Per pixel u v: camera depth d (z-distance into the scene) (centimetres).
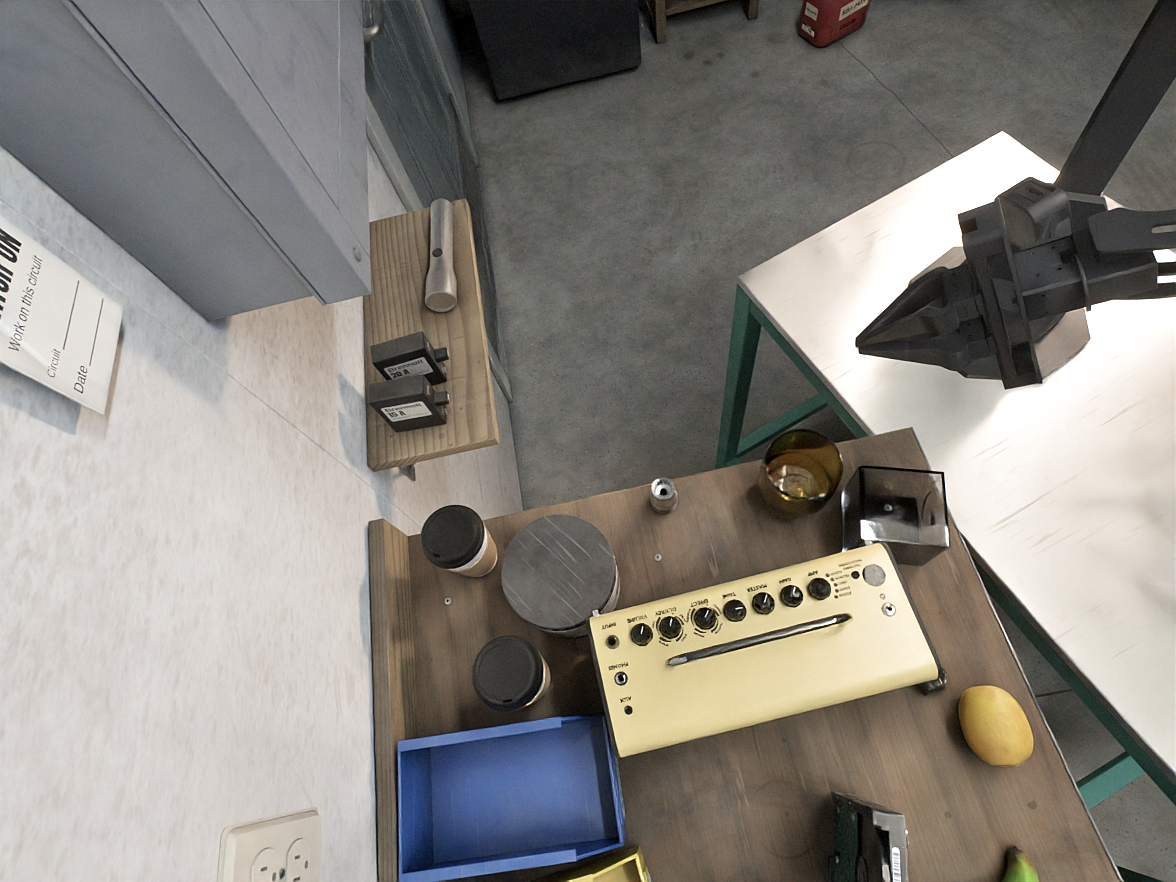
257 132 35.3
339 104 50.6
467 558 62.7
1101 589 67.4
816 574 54.5
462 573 66.8
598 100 234.0
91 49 30.8
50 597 31.3
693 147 217.3
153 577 38.0
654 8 232.7
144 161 36.2
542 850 58.1
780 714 51.0
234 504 47.3
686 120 223.2
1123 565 68.1
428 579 72.7
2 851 27.1
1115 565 68.2
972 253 41.2
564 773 62.0
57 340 33.0
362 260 47.9
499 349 190.1
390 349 70.1
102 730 32.6
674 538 70.6
